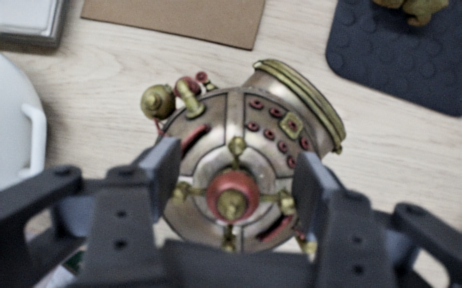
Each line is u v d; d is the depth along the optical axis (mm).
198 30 304
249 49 302
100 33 314
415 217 67
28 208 56
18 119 231
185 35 306
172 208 158
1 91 221
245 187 111
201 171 141
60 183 67
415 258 69
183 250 51
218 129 146
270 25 302
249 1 299
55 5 292
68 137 323
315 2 297
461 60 285
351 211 68
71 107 321
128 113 317
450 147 295
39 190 62
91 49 316
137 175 77
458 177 296
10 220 52
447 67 287
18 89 238
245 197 110
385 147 301
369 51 292
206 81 220
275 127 151
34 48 321
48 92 322
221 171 128
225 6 301
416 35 287
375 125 300
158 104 191
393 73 292
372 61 293
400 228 68
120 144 319
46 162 327
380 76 293
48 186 65
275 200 120
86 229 75
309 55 301
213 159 141
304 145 156
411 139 298
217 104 161
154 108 192
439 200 299
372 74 293
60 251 68
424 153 298
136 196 57
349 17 292
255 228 146
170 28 306
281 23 301
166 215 171
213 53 308
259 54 305
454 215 299
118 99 317
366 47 292
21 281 57
